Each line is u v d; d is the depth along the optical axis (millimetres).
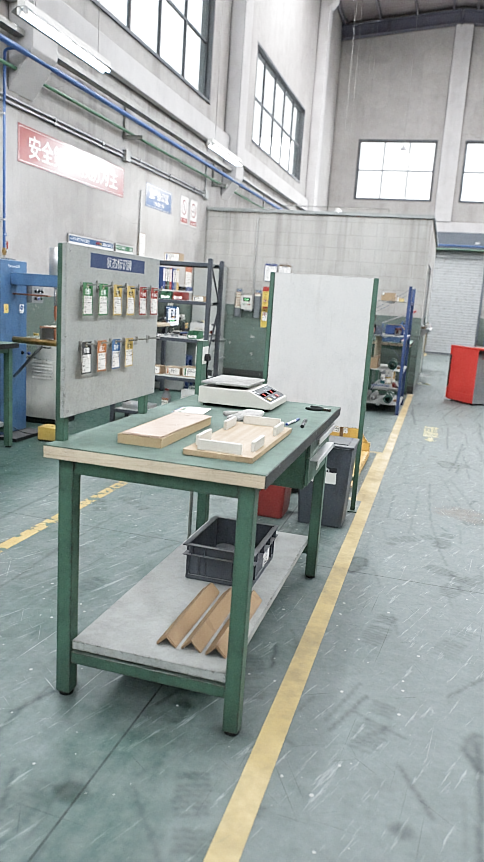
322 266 10863
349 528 4102
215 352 6791
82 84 6773
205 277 10920
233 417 2450
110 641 2204
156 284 2600
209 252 11332
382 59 20424
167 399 6768
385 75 20479
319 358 4349
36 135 6504
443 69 20017
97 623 2316
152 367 2658
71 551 2127
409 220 10383
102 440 2160
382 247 10560
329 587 3230
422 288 10502
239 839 1686
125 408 6864
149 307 2563
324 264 10849
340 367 4322
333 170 21369
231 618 2011
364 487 5050
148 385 2642
